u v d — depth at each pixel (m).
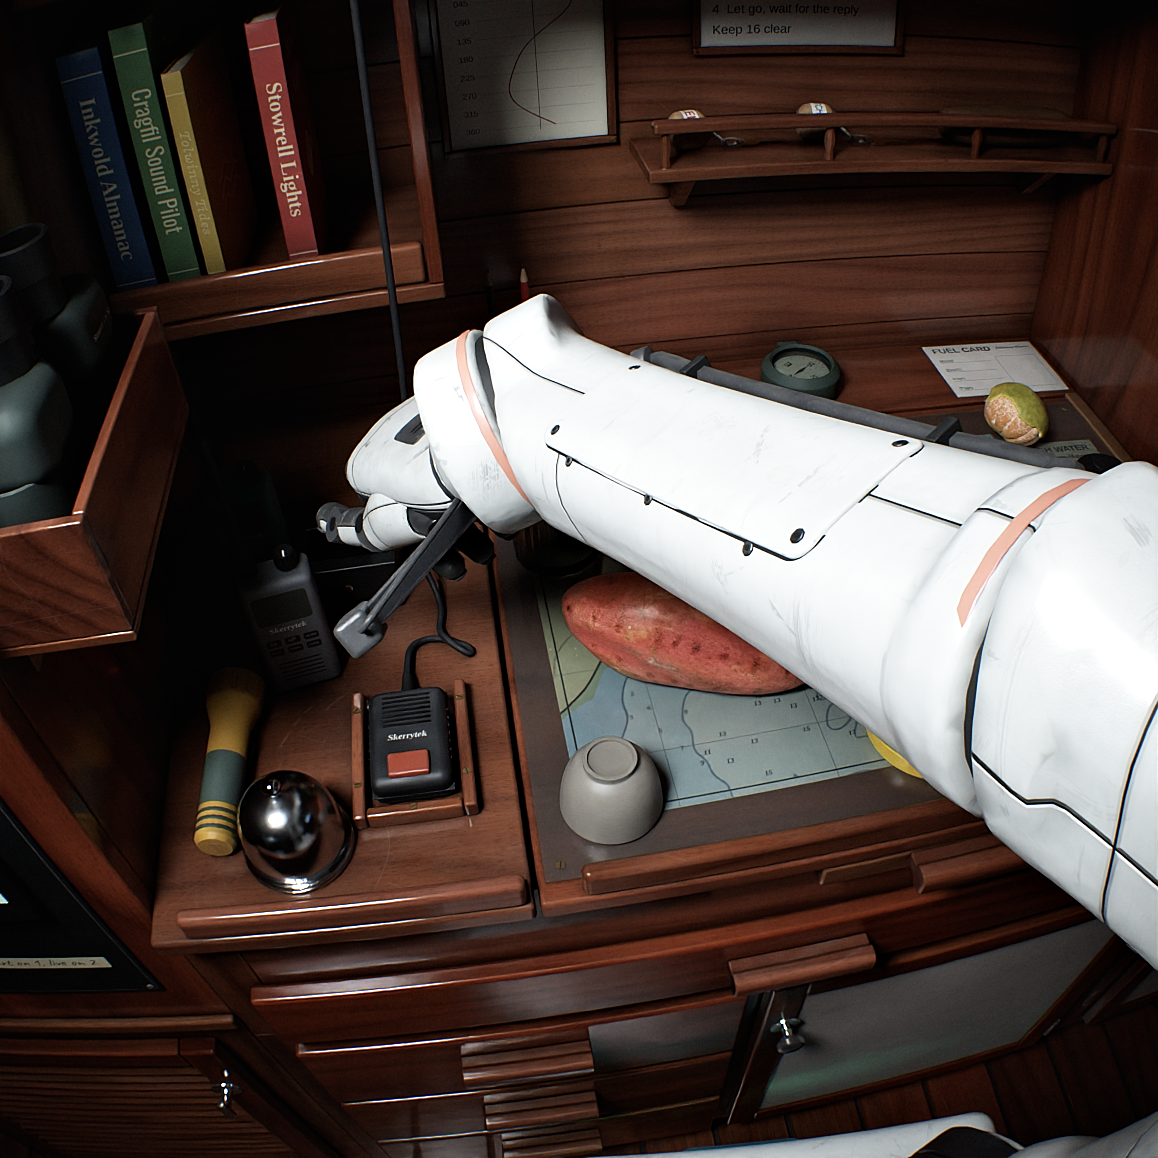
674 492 0.275
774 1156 0.578
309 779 0.688
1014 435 0.976
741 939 0.780
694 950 0.778
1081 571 0.162
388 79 0.870
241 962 0.738
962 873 0.685
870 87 0.933
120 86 0.647
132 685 0.724
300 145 0.725
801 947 0.805
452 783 0.734
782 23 0.871
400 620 0.877
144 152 0.689
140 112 0.665
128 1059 0.827
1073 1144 0.282
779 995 0.885
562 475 0.330
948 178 1.016
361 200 0.926
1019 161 0.904
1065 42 0.904
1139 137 0.856
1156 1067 1.279
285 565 0.745
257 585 0.742
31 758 0.535
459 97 0.888
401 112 0.895
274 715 0.806
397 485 0.550
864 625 0.205
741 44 0.884
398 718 0.762
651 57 0.890
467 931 0.741
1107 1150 0.228
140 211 0.728
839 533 0.223
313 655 0.802
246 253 0.849
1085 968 1.057
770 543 0.237
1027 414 0.959
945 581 0.187
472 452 0.393
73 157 0.677
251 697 0.775
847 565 0.215
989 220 1.058
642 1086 1.030
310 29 0.821
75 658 0.623
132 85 0.649
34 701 0.551
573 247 1.026
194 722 0.803
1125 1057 1.302
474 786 0.731
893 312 1.134
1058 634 0.161
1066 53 0.913
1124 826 0.158
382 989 0.761
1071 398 1.079
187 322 0.773
